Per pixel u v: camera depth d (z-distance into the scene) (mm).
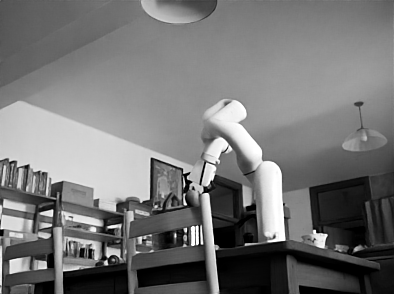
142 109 5441
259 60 4530
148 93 5091
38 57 4095
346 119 5803
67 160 5487
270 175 1874
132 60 4485
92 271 2131
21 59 4252
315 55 4469
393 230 7011
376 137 5329
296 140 6391
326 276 1910
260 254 1703
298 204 8443
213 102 5315
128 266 1736
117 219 5677
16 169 4623
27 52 4223
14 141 5020
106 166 5920
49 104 5280
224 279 1807
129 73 4702
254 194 8244
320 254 1766
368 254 2539
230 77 4814
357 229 8799
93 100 5213
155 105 5354
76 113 5502
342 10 3859
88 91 5023
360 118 5785
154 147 6521
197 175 2312
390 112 5646
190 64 4571
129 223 1772
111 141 6078
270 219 1824
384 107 5519
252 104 5380
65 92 5033
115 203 5437
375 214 7214
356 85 5020
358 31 4130
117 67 4594
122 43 3725
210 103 5336
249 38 4194
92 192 5246
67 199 4980
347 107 5499
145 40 3694
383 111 5617
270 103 5366
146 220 1715
